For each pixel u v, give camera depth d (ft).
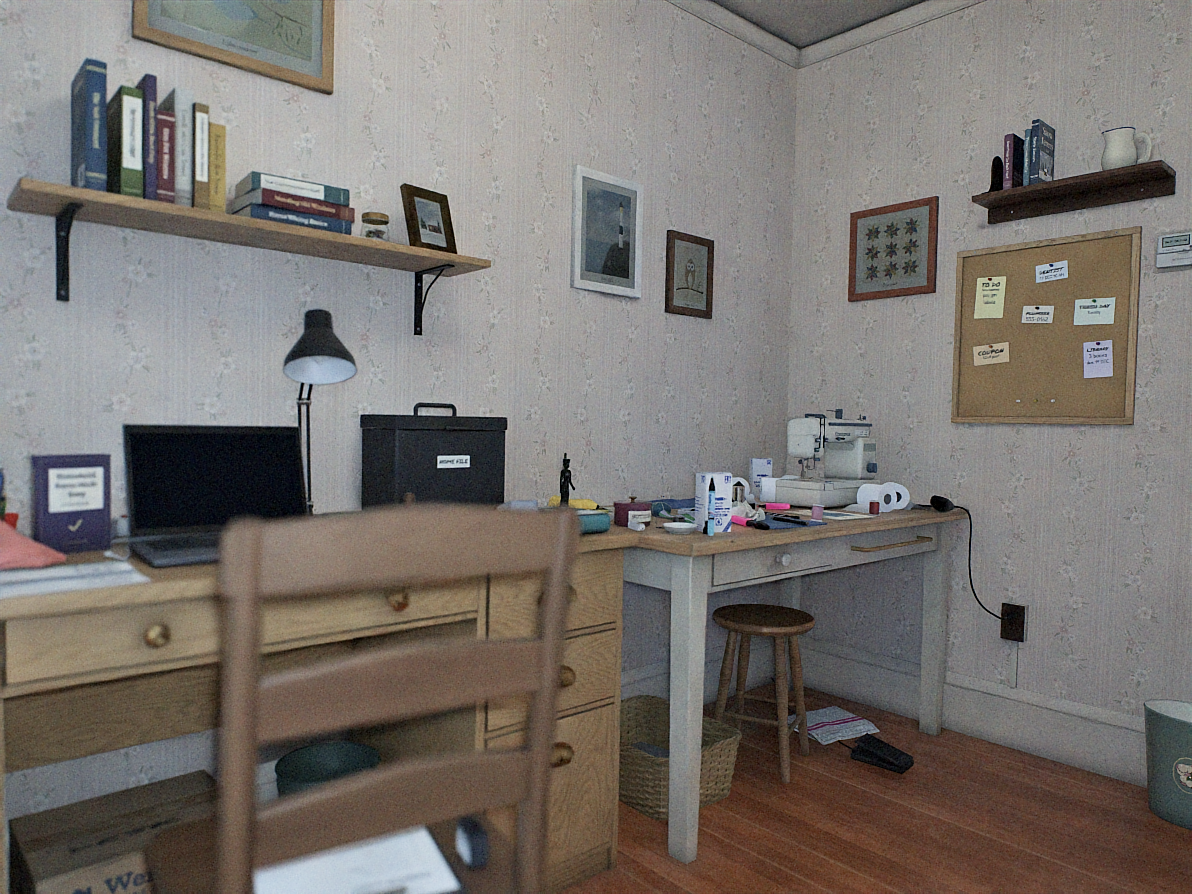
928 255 8.933
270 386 6.068
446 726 5.319
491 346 7.363
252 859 2.455
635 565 6.407
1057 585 8.037
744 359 9.785
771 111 9.933
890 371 9.349
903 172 9.201
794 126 10.257
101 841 4.582
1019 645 8.313
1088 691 7.836
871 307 9.519
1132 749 7.503
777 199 10.085
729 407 9.636
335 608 4.392
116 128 4.940
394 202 6.670
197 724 5.619
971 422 8.599
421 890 3.026
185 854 3.266
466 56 7.060
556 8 7.687
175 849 3.302
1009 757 8.080
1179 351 7.256
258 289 5.979
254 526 2.253
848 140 9.718
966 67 8.652
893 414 9.327
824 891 5.677
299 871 3.136
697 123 9.058
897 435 9.293
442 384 7.043
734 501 7.816
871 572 9.554
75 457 4.472
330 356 4.979
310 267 6.230
